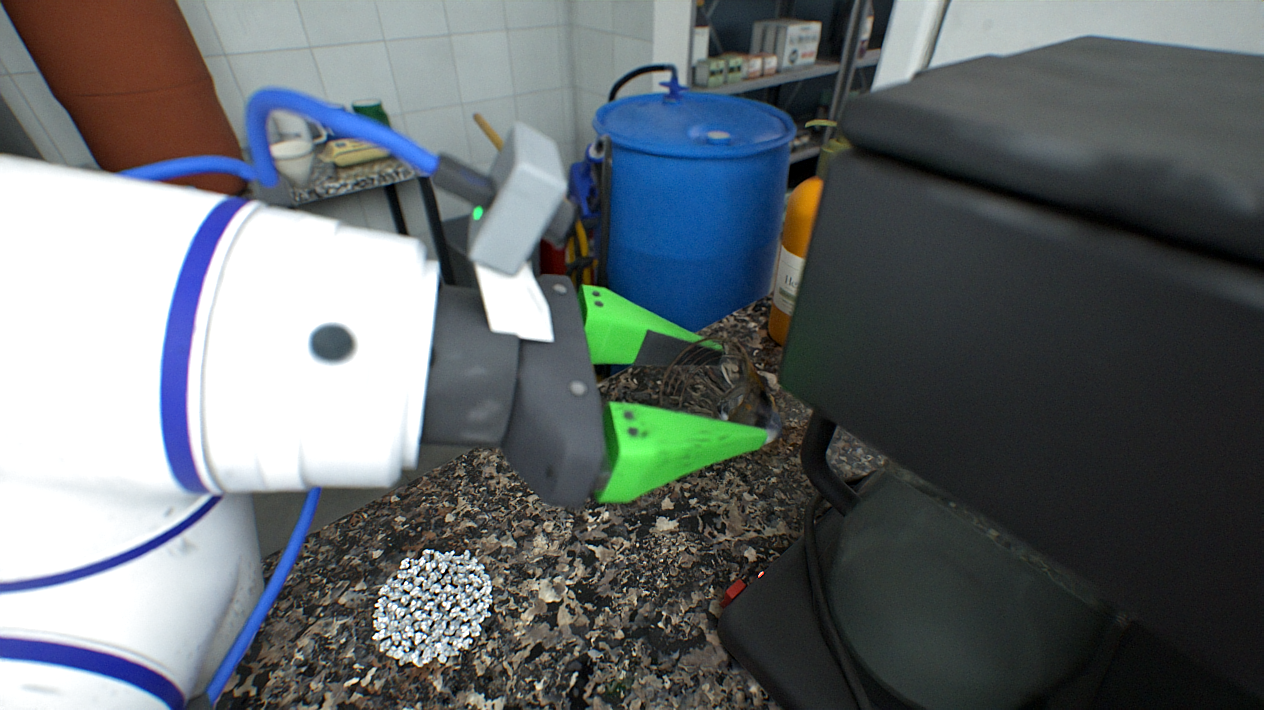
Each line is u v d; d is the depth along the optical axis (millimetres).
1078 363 124
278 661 336
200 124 1088
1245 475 109
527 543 404
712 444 217
